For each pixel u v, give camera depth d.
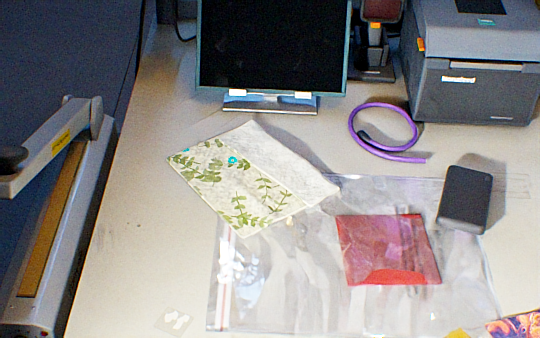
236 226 1.051
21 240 1.035
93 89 2.826
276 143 1.181
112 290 0.959
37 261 0.991
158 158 1.159
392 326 0.936
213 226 1.054
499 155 1.203
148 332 0.913
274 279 0.985
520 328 0.939
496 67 1.181
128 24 3.195
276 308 0.949
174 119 1.235
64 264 1.004
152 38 1.422
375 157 1.185
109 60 2.980
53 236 1.028
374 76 1.337
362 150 1.197
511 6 1.237
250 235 1.043
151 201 1.086
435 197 1.120
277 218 1.062
